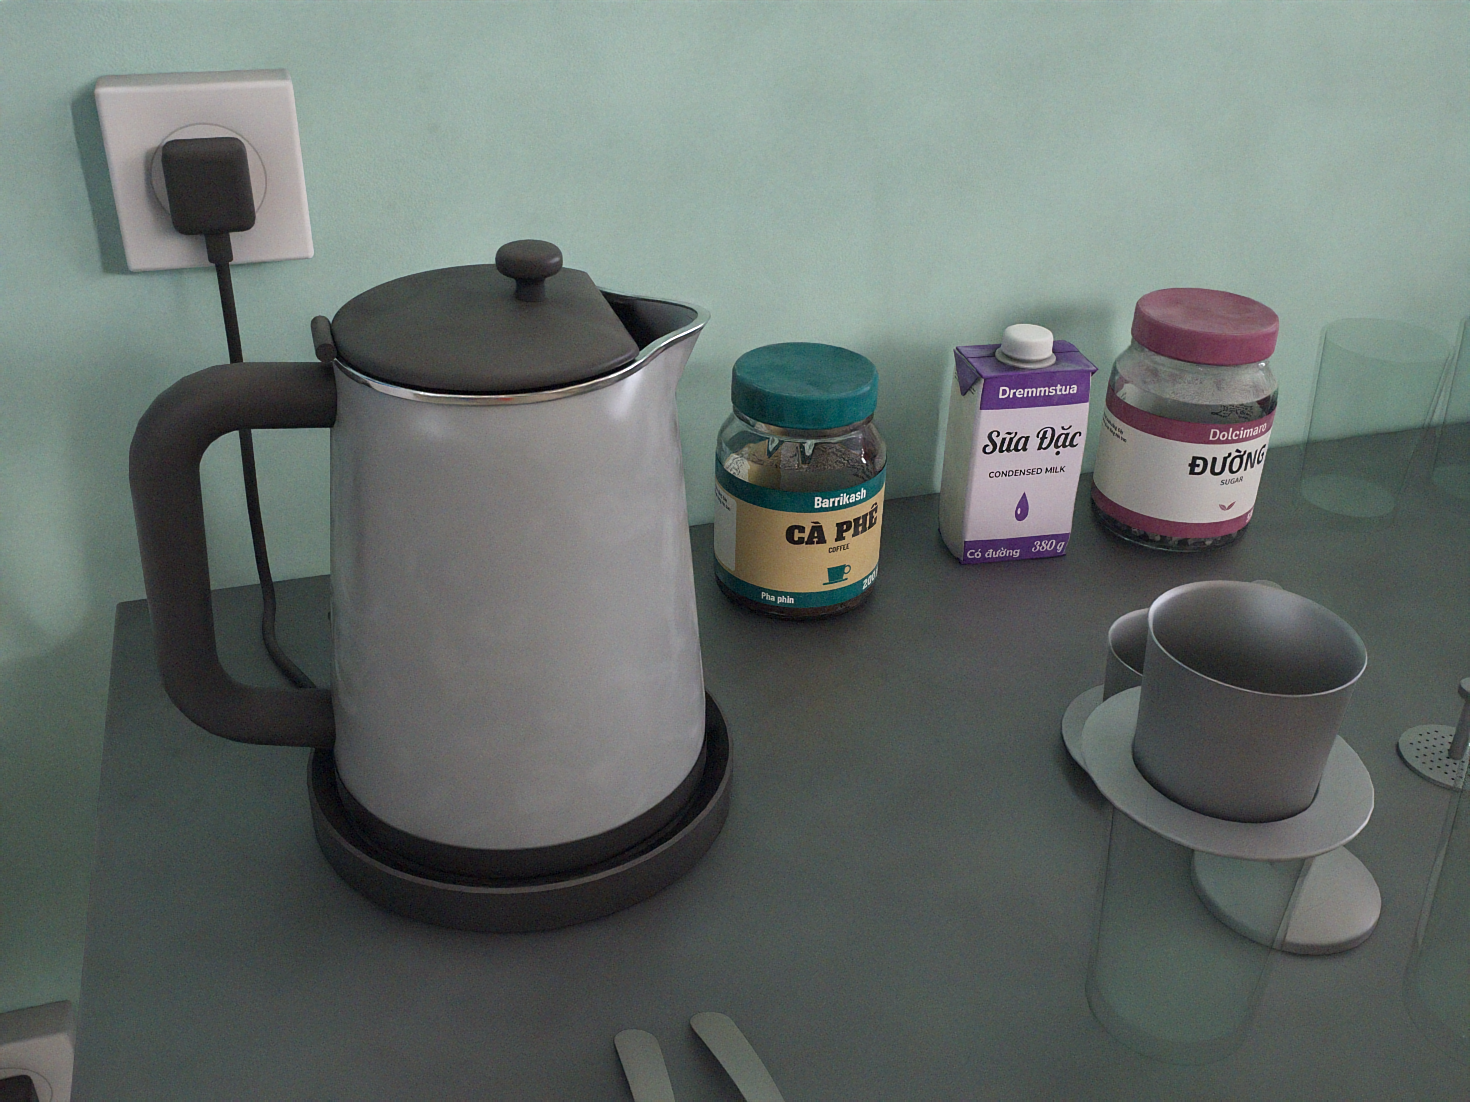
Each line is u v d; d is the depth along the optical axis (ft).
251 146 2.161
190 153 2.070
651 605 1.768
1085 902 1.892
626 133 2.427
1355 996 1.761
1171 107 2.722
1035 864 1.953
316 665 2.324
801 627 2.454
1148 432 2.607
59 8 2.084
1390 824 2.042
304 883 1.890
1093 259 2.832
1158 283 2.907
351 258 2.386
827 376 2.346
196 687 1.795
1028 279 2.809
